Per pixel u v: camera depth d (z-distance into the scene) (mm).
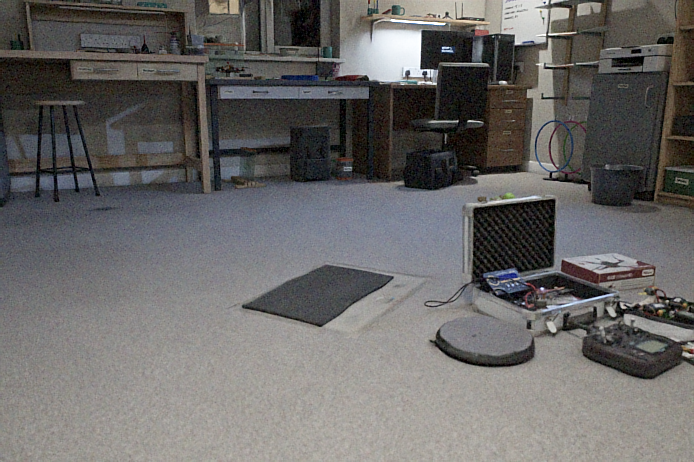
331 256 2410
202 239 2687
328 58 4747
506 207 1862
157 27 4170
